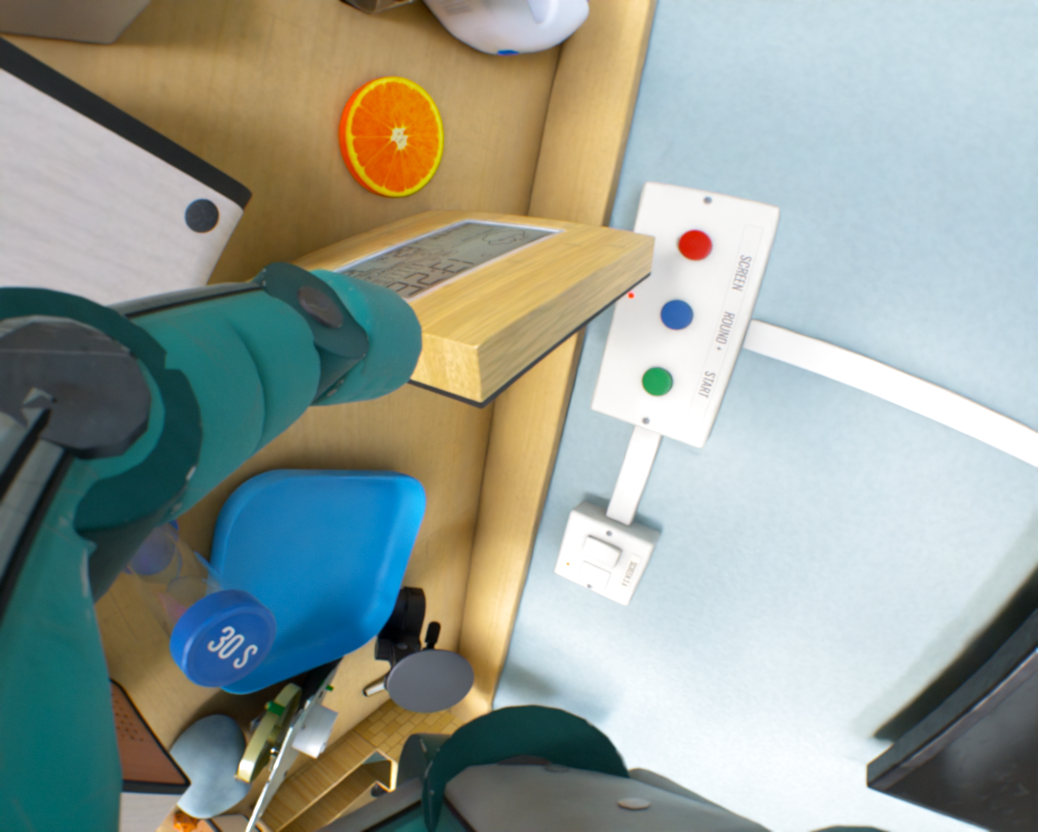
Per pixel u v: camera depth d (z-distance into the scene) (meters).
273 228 0.184
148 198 0.077
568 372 0.391
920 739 0.293
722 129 0.264
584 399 0.419
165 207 0.082
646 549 0.406
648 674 0.507
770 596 0.393
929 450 0.277
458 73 0.216
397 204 0.240
